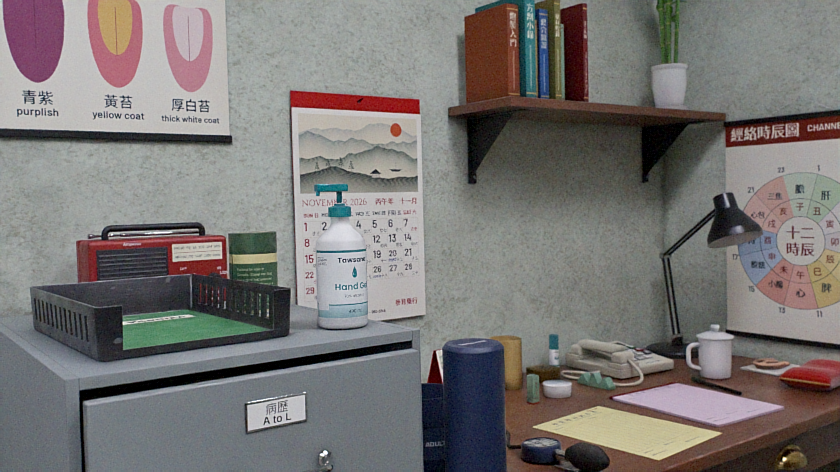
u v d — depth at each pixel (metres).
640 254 2.301
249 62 1.576
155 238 1.357
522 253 2.024
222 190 1.548
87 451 0.818
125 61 1.431
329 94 1.677
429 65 1.839
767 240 2.093
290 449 0.953
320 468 0.931
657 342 2.354
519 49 1.758
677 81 2.139
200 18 1.511
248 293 1.153
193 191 1.514
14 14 1.323
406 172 1.793
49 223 1.365
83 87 1.389
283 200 1.625
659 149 2.255
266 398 0.933
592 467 1.234
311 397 0.968
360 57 1.728
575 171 2.134
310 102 1.650
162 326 1.114
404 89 1.799
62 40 1.368
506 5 1.733
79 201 1.393
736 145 2.154
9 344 1.106
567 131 2.113
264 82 1.596
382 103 1.756
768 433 1.467
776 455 1.534
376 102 1.747
